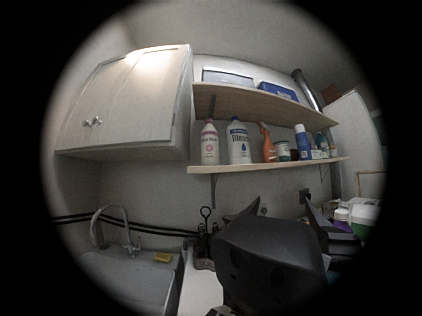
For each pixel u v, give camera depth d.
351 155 0.473
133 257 0.274
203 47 0.678
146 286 0.205
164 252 0.344
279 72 0.886
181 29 0.473
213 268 0.217
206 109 0.471
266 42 0.573
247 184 0.528
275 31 0.445
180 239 0.417
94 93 0.223
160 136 0.220
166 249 0.390
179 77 0.269
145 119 0.231
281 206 0.527
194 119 0.567
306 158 0.357
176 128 0.253
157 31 0.441
